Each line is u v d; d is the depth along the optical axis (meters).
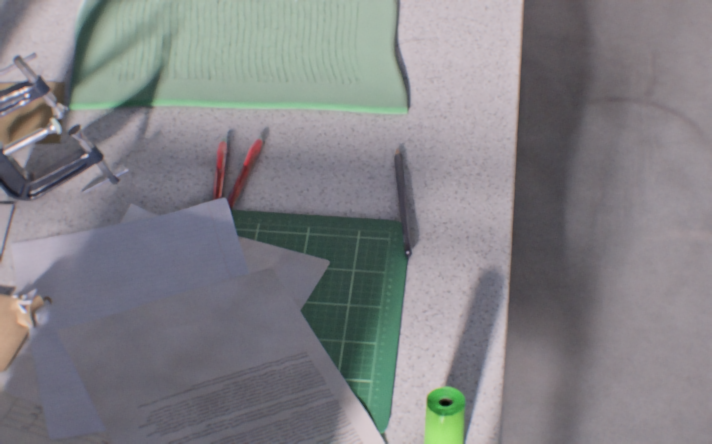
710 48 3.735
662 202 3.366
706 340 3.094
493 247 1.894
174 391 1.727
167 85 2.093
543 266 3.232
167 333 1.787
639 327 3.116
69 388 1.734
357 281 1.849
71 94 2.079
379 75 2.110
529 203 3.362
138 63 2.127
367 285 1.845
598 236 3.293
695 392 3.002
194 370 1.749
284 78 2.106
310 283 1.845
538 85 3.636
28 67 1.851
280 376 1.744
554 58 3.706
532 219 3.328
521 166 3.443
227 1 2.225
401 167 1.979
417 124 2.050
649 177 3.421
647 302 3.163
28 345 1.776
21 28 2.186
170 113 2.062
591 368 3.042
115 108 2.068
